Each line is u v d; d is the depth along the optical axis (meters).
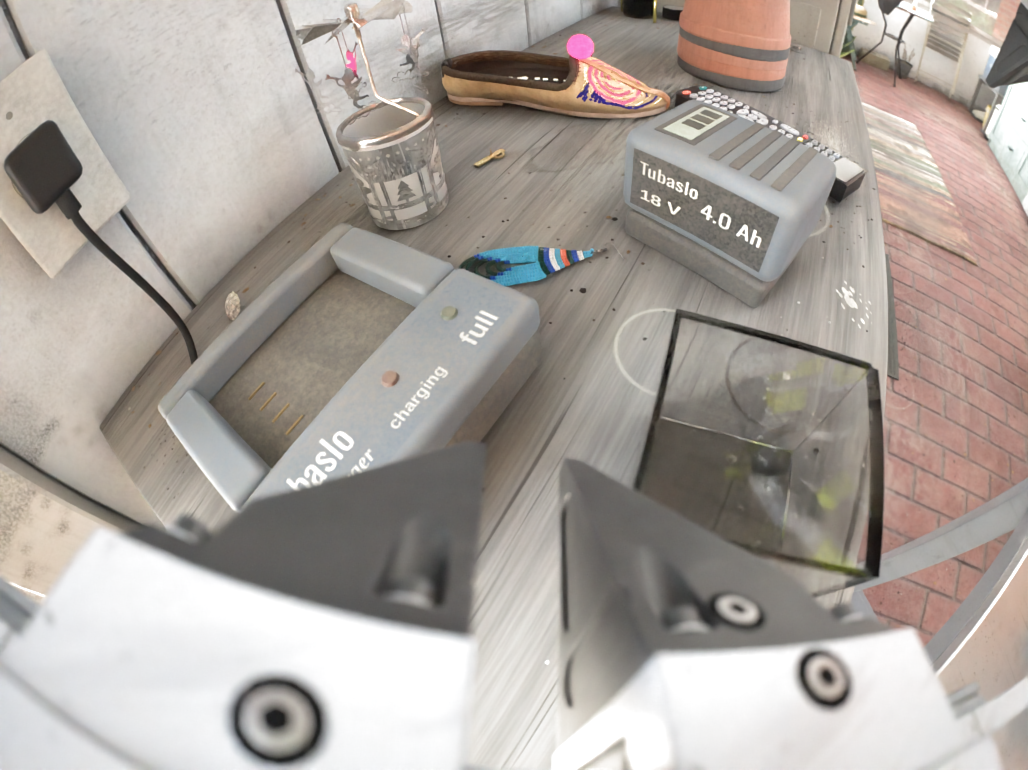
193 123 0.237
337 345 0.220
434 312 0.197
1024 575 0.170
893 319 1.166
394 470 0.076
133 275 0.207
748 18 0.345
